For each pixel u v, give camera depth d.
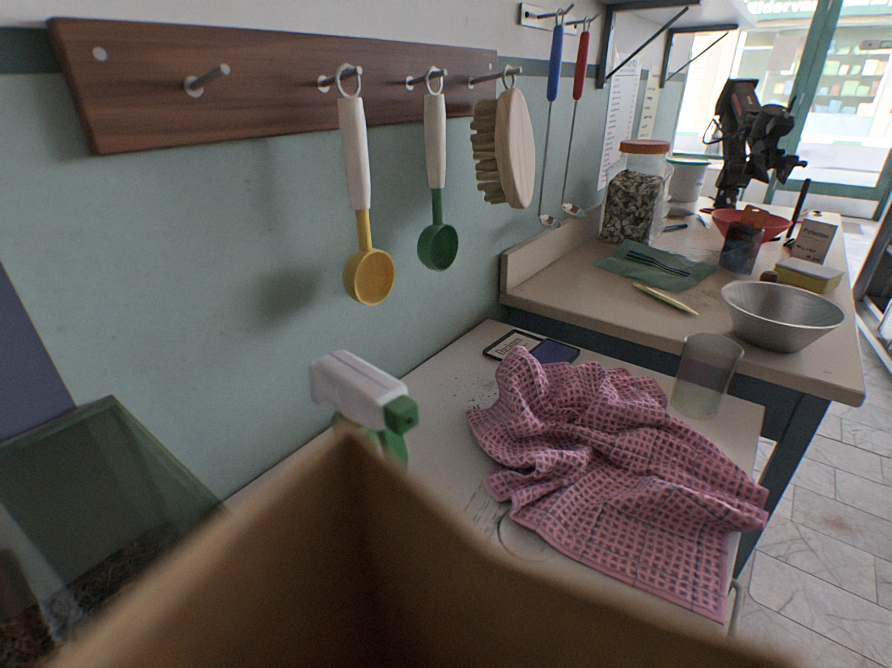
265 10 0.354
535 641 0.062
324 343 0.514
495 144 0.540
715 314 0.720
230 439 0.448
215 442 0.435
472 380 0.638
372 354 0.588
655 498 0.414
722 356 0.617
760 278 0.724
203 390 0.409
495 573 0.058
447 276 0.676
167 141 0.312
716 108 1.353
